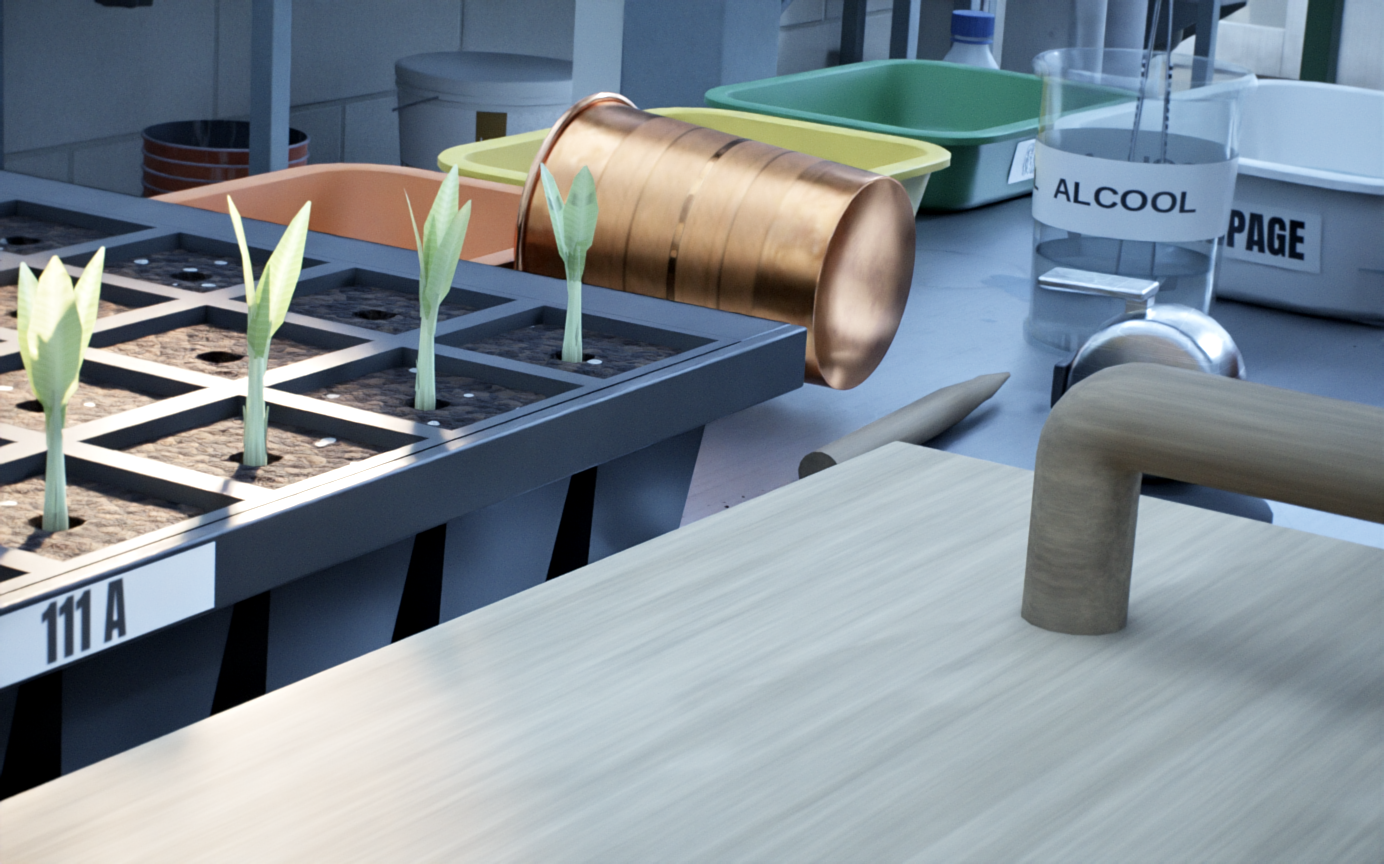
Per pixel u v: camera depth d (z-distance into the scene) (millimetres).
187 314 735
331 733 529
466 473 634
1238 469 578
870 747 538
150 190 3361
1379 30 7482
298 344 722
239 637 610
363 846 483
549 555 695
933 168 1134
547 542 692
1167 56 1011
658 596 613
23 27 3439
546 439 659
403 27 4043
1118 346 801
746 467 846
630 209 891
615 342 744
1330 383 982
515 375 695
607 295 776
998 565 647
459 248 667
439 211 672
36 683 556
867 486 699
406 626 667
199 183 3321
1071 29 2032
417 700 548
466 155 1094
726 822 501
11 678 523
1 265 768
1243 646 605
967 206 1224
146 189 3375
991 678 577
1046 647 597
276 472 619
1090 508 598
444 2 4110
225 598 571
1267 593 639
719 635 592
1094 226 978
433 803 502
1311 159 1255
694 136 904
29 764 564
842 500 687
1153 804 520
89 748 566
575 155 904
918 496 694
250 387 623
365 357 699
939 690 569
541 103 3721
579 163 902
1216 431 579
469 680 559
